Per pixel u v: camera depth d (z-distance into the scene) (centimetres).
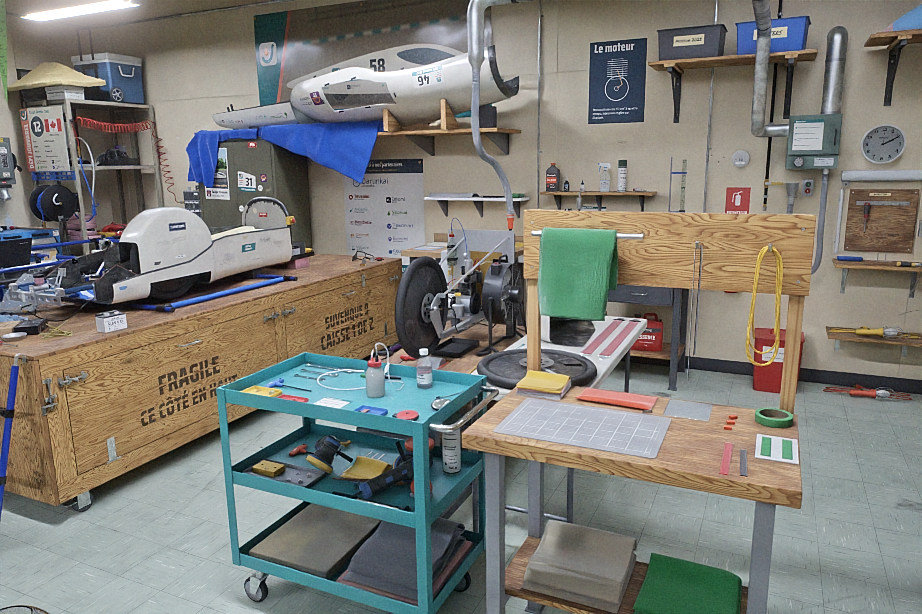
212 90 662.8
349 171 551.3
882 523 295.5
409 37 561.6
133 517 310.3
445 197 554.9
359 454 256.2
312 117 561.0
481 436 186.8
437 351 341.6
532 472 230.1
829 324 469.4
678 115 484.6
